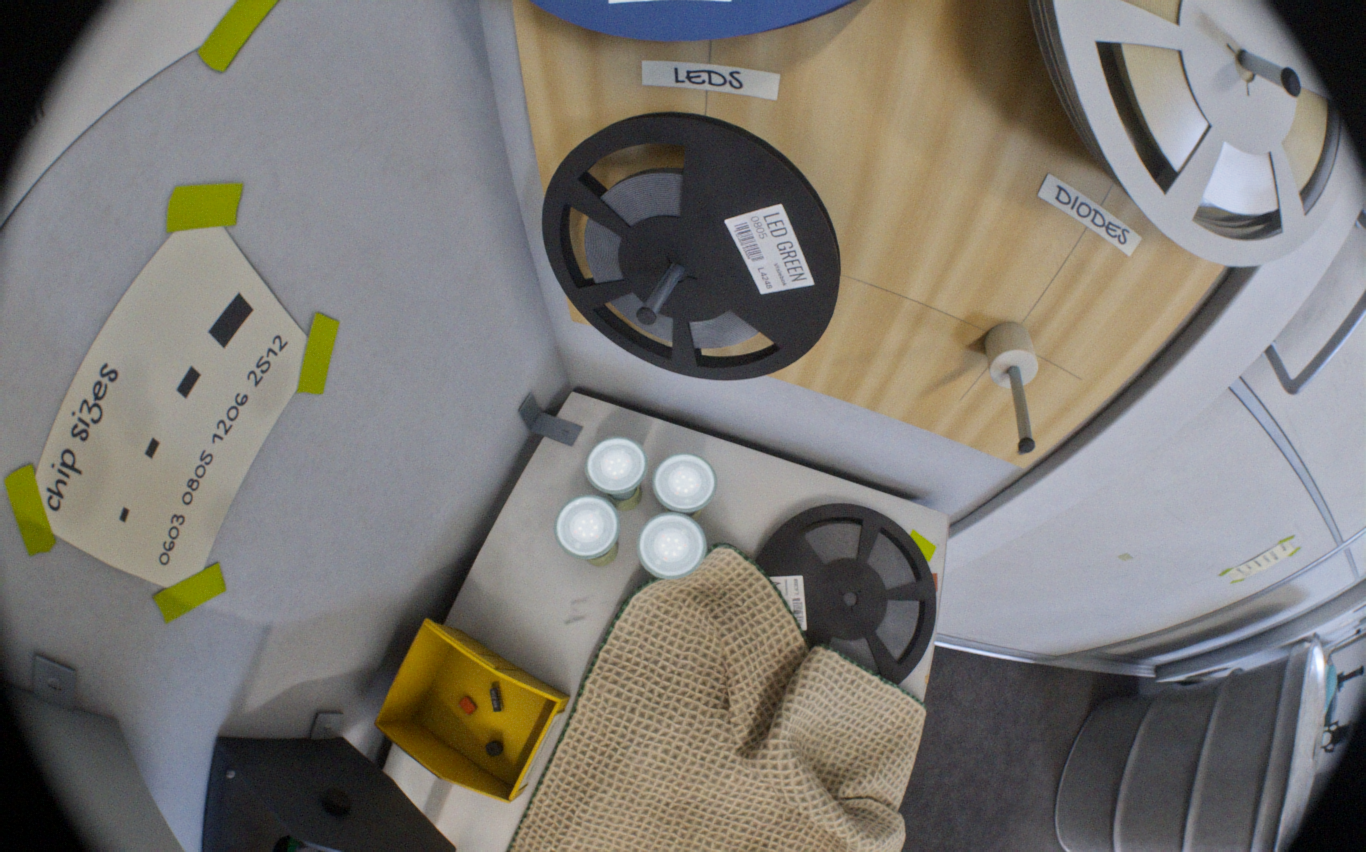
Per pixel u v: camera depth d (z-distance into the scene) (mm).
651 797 237
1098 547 371
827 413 353
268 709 132
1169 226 69
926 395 272
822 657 278
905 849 636
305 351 147
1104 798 442
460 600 315
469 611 311
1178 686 501
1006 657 906
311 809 100
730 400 389
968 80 106
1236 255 50
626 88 167
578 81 167
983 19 79
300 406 154
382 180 154
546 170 225
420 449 261
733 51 137
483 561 335
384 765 249
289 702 151
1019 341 185
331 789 123
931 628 301
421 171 175
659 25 100
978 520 368
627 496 352
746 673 271
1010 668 888
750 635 294
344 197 137
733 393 378
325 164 117
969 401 258
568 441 399
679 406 427
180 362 80
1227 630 400
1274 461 118
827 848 204
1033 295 174
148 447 68
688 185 172
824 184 182
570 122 191
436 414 268
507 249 281
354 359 183
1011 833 592
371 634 236
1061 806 578
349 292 165
